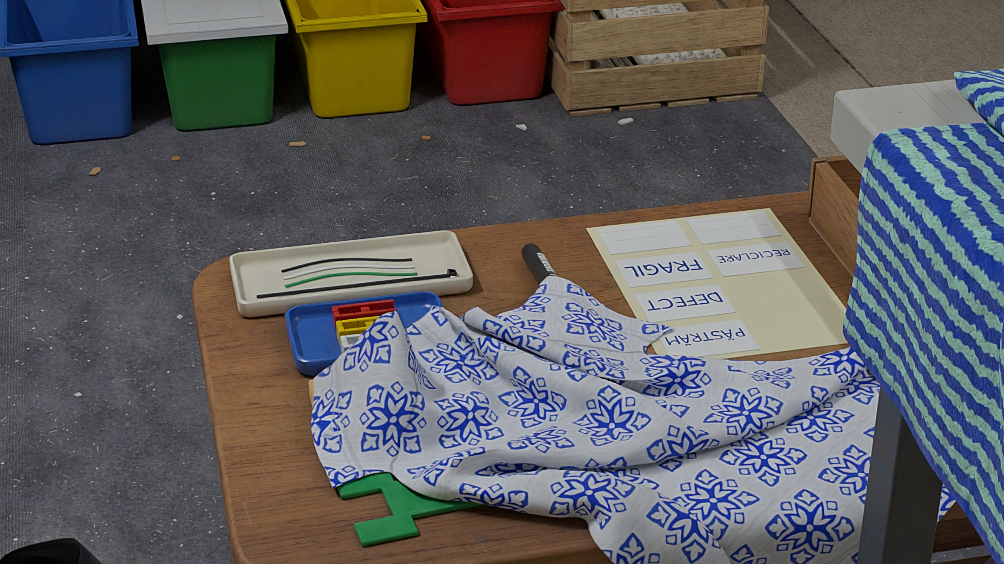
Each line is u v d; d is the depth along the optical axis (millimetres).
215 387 1198
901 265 816
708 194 2396
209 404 1187
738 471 1108
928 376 795
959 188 787
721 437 1121
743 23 2592
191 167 2460
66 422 1935
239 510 1083
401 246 1352
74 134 2515
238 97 2540
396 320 1137
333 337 1244
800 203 1426
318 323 1260
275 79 2715
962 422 769
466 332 1194
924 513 964
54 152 2498
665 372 1178
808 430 1145
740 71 2630
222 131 2558
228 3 2536
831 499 1089
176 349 2061
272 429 1156
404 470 1111
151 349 2061
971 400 761
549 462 1096
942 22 2932
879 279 848
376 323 1137
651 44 2575
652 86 2609
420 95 2667
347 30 2518
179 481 1844
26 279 2197
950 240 768
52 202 2370
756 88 2650
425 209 2357
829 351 1238
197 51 2485
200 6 2526
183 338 2082
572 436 1118
